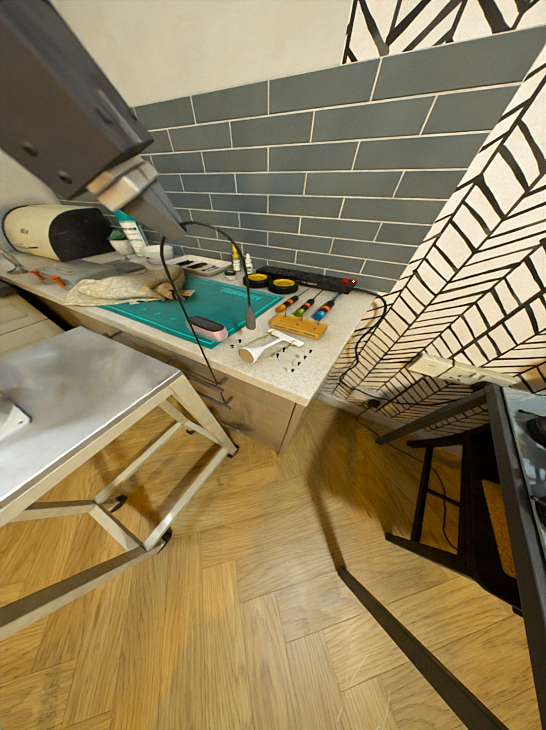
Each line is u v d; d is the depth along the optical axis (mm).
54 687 538
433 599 651
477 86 288
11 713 512
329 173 432
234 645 587
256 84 385
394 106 332
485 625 613
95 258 822
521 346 513
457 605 642
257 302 521
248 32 346
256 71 374
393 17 280
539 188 328
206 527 786
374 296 553
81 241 795
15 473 212
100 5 404
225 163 510
